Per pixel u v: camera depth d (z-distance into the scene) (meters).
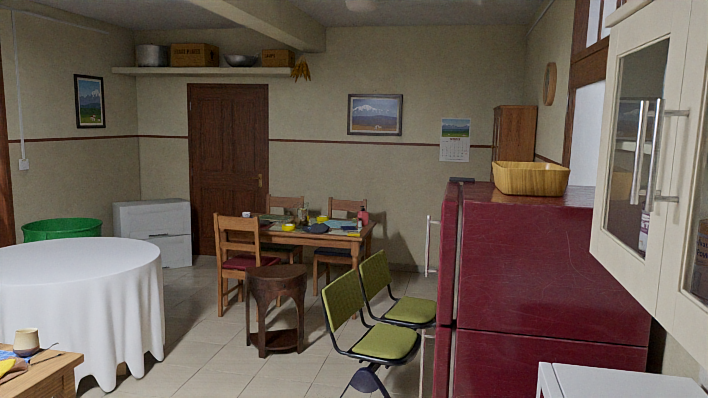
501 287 1.567
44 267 3.304
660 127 0.769
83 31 5.476
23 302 2.982
